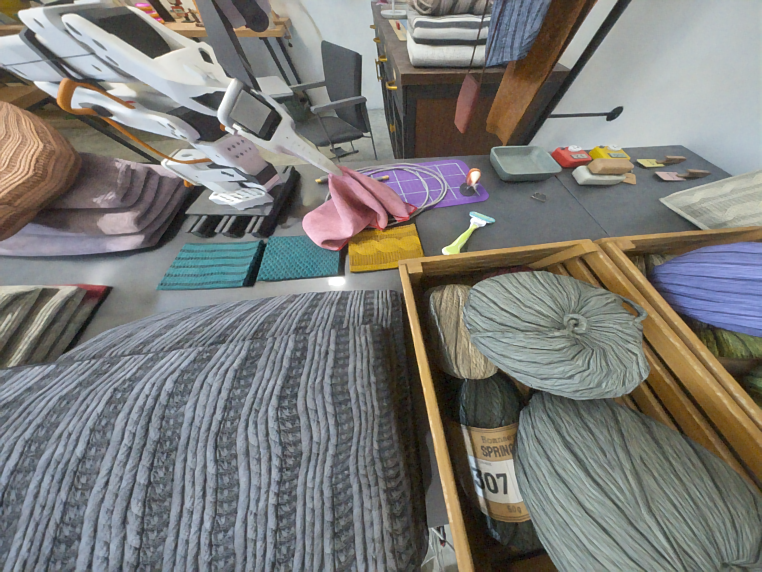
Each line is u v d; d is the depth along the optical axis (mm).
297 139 159
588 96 611
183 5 1586
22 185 185
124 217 234
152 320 137
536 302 94
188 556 68
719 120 385
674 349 112
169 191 279
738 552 55
